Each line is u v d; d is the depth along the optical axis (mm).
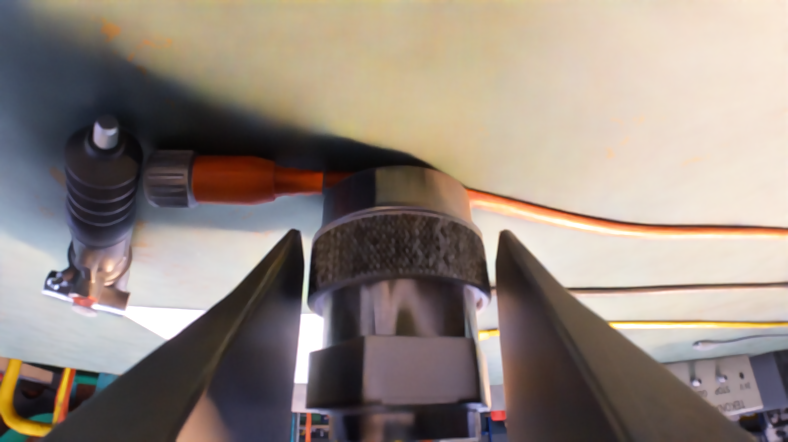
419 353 77
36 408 2166
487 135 97
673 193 119
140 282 189
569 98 85
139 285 193
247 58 76
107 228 101
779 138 92
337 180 105
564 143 99
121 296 132
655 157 103
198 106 87
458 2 66
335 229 93
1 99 79
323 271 91
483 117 91
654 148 99
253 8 66
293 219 133
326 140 99
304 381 506
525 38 72
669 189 117
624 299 220
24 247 154
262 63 77
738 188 115
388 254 84
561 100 86
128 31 68
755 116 85
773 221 136
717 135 93
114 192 88
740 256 168
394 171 98
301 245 96
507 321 84
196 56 75
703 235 137
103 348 369
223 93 84
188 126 92
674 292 198
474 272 89
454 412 76
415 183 96
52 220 132
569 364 55
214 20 68
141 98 83
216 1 64
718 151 99
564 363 56
